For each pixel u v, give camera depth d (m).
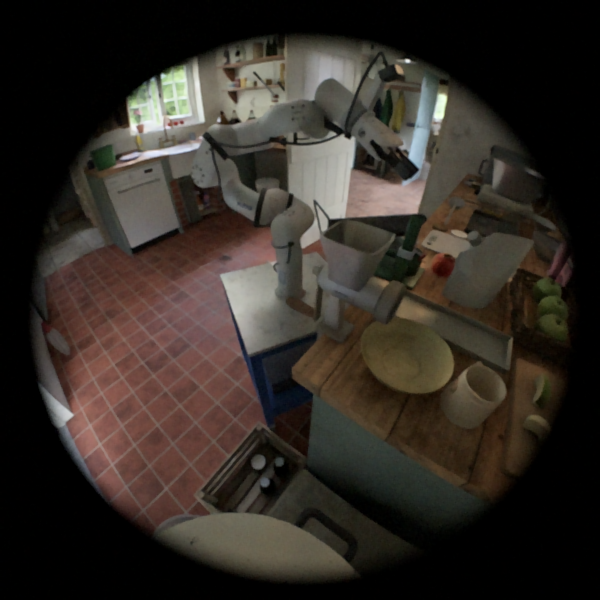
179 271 2.241
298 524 0.332
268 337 0.775
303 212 0.758
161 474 1.039
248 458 1.121
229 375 1.454
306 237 2.504
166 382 1.404
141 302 1.919
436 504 0.445
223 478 0.970
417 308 0.593
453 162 1.840
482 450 0.351
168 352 1.565
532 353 0.492
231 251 2.509
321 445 0.661
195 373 1.457
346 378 0.453
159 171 2.246
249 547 0.256
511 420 0.370
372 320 0.565
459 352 0.498
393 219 2.033
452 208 1.029
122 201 2.097
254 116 2.719
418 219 0.531
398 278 0.649
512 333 0.521
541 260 0.807
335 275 0.409
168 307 1.880
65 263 2.386
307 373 0.460
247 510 0.958
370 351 0.479
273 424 1.155
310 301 0.905
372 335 0.497
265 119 0.551
